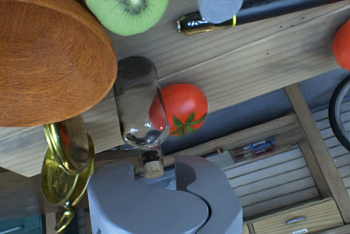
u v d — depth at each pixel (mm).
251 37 315
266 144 2236
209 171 205
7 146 384
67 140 276
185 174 226
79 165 292
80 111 258
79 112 258
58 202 359
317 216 1744
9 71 256
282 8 267
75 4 187
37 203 1697
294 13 300
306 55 360
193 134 2491
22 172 448
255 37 316
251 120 2502
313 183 2356
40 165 442
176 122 328
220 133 2580
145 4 208
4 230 2370
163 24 276
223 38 307
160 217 158
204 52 318
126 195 180
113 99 350
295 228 1752
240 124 2520
